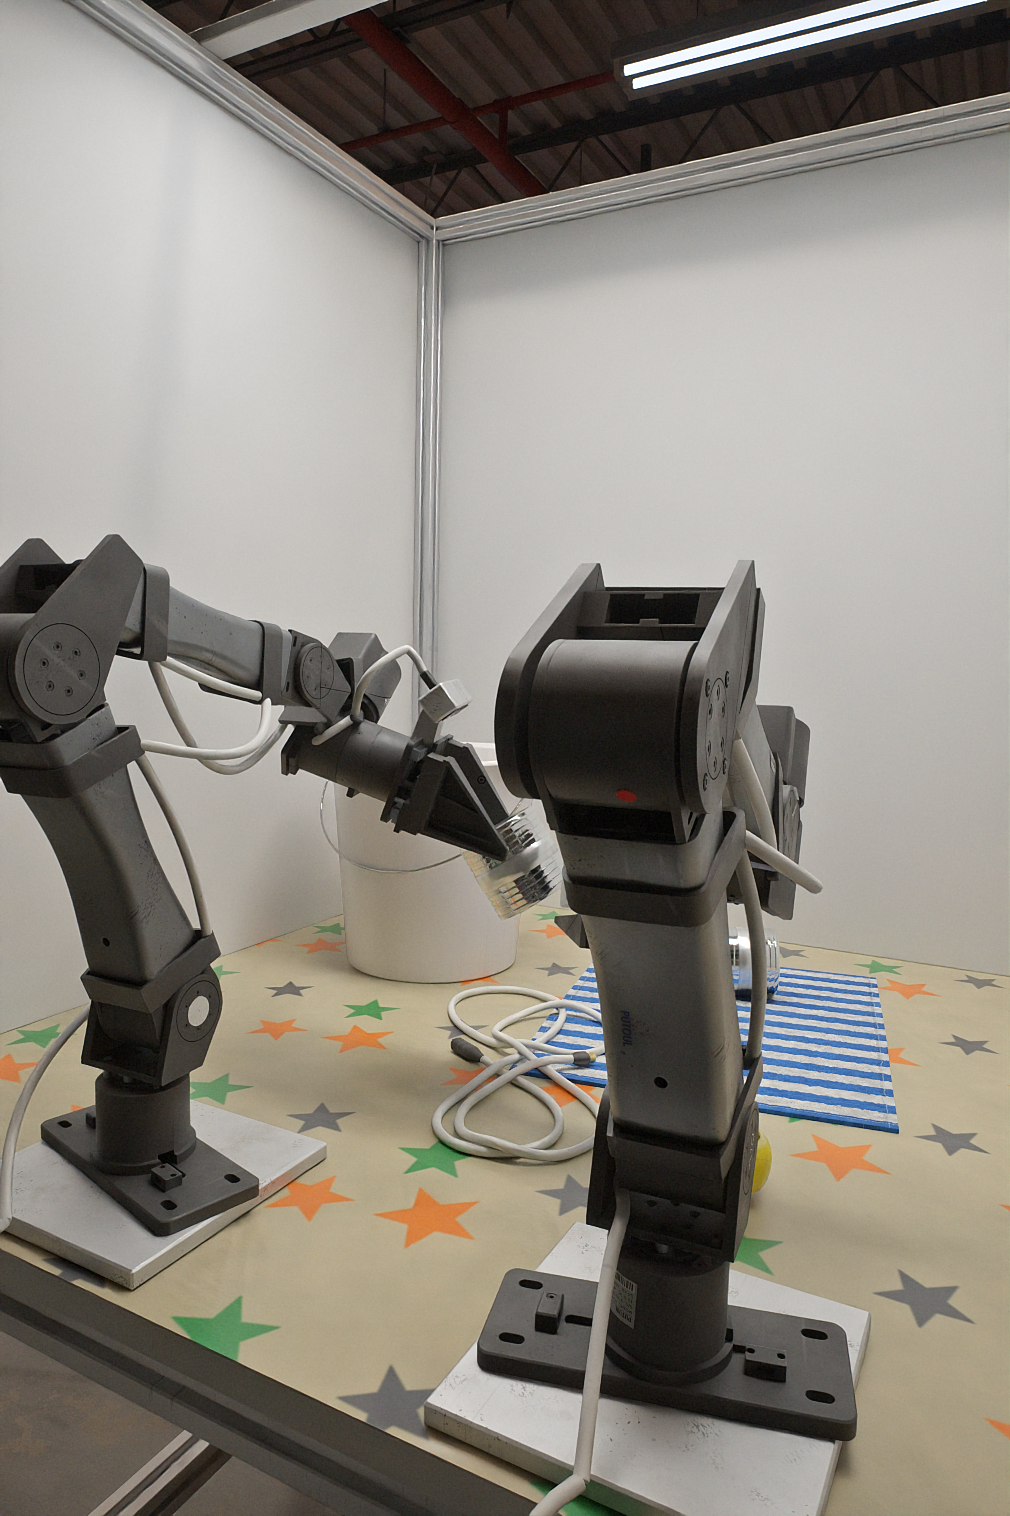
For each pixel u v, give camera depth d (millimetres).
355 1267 613
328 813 1409
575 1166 742
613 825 426
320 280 1319
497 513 1515
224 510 1192
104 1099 674
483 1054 924
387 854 1133
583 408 1435
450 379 1536
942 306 1203
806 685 1314
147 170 1058
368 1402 501
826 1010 1078
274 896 1318
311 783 1371
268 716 729
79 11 972
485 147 3625
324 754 847
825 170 1255
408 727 1576
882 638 1264
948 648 1228
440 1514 496
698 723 341
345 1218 667
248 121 1175
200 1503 1365
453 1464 465
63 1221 632
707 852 394
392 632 1520
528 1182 718
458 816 828
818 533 1292
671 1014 450
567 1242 622
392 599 1514
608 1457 453
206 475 1163
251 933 1282
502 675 374
